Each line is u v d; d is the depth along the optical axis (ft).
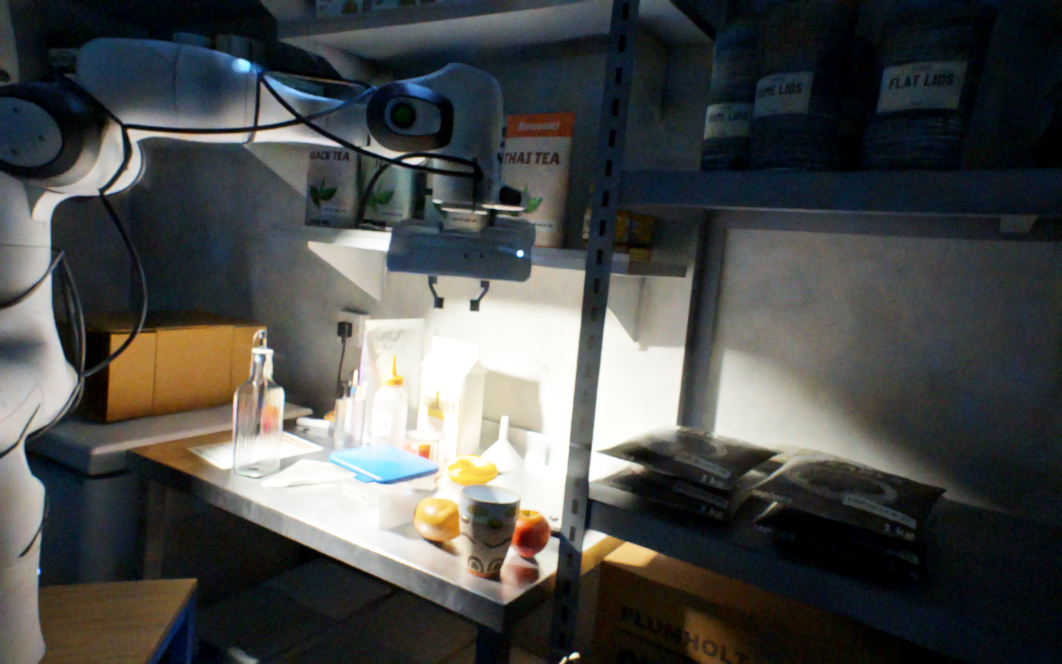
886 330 3.796
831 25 2.649
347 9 4.915
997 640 2.341
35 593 3.104
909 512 2.647
